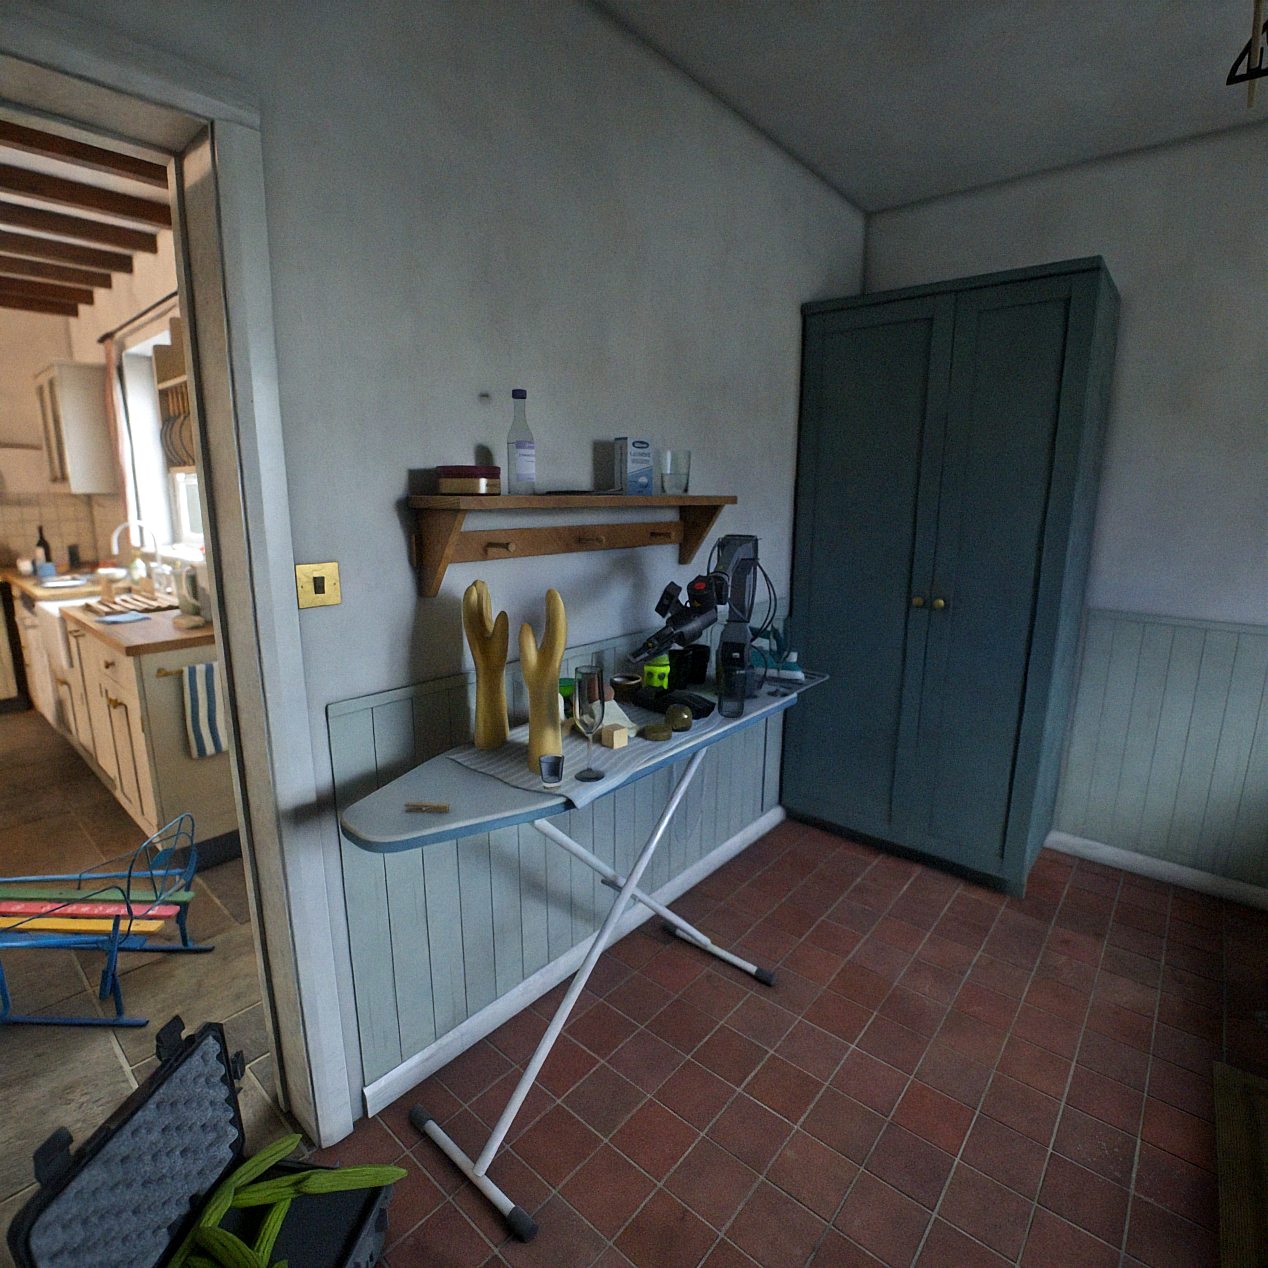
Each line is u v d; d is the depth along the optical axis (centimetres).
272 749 127.4
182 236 117.4
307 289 121.9
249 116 108.9
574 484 179.3
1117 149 225.7
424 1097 159.8
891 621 252.9
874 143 227.4
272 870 136.1
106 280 381.9
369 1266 115.4
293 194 117.7
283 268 118.3
